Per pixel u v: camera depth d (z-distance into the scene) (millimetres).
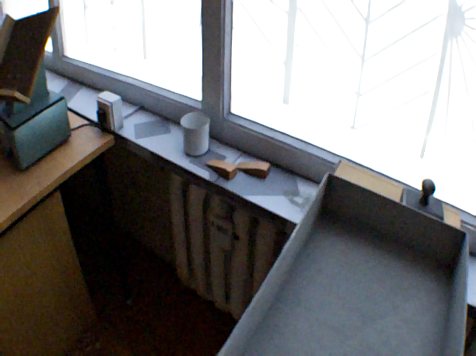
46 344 1167
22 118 956
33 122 976
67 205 2008
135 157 1547
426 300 422
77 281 1282
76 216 1942
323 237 518
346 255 491
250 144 1097
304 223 463
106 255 1480
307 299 434
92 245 1522
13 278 979
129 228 1838
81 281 1304
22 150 960
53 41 1554
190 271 1483
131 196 1696
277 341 388
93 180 1886
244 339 359
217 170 1030
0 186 928
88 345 1337
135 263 1721
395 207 486
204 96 1127
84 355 1297
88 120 1275
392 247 501
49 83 1534
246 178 1017
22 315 1035
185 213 1489
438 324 390
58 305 1204
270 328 402
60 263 1180
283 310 422
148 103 1295
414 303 421
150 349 1369
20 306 1022
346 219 543
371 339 385
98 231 1868
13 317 995
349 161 953
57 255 1159
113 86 1384
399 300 427
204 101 1135
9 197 894
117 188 1750
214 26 1001
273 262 1208
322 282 455
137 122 1240
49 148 1063
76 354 1292
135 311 1506
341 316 413
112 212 1306
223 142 1162
